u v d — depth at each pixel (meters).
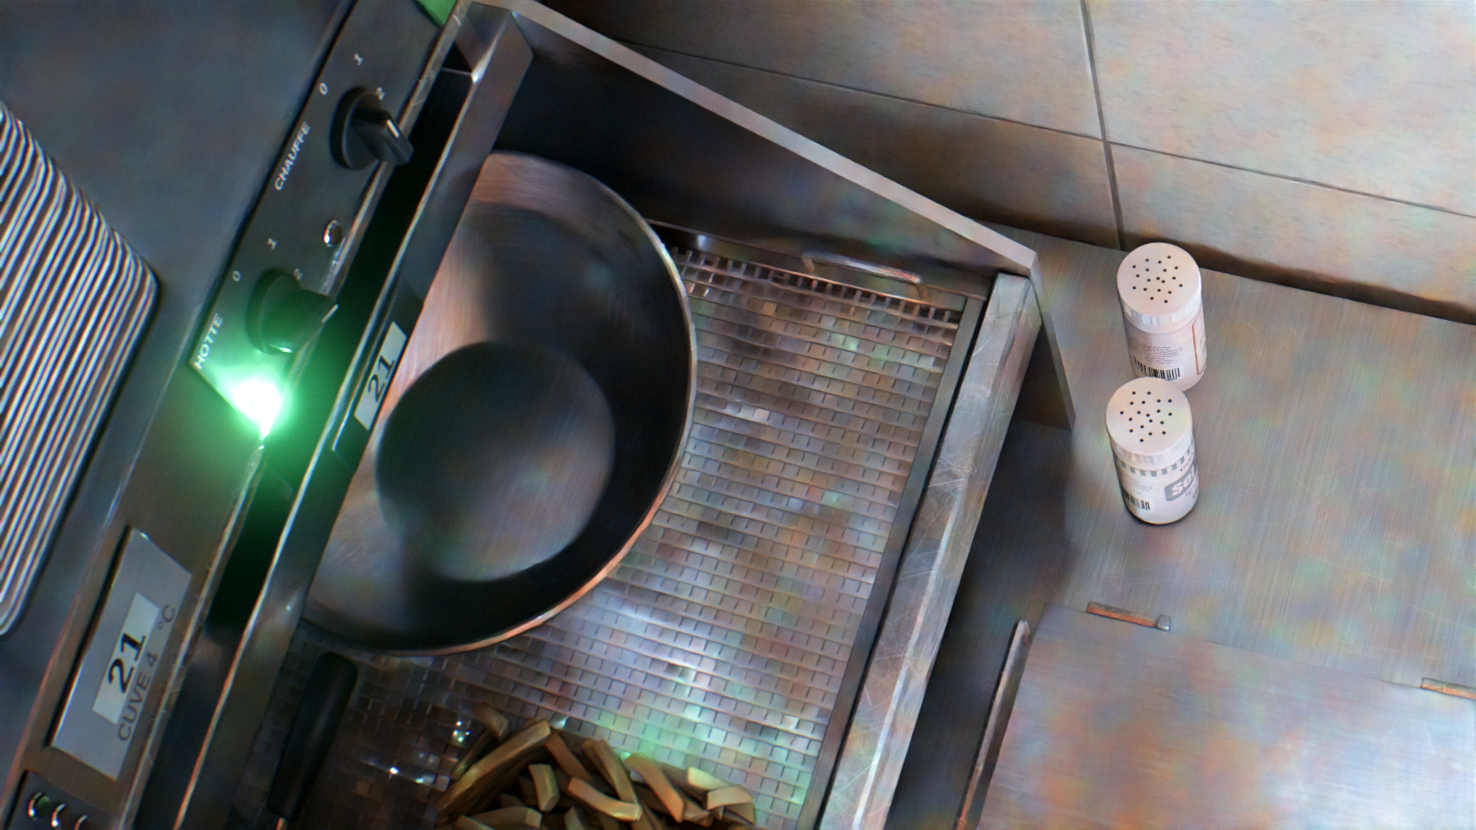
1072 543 1.565
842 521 1.335
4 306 0.801
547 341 1.394
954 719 1.501
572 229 1.361
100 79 0.974
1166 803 1.454
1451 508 1.570
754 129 1.310
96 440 0.878
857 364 1.388
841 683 1.283
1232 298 1.658
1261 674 1.498
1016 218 1.724
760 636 1.298
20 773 0.805
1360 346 1.636
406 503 1.342
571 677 1.308
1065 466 1.594
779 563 1.325
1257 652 1.506
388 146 1.009
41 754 0.820
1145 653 1.508
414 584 1.295
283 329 0.949
